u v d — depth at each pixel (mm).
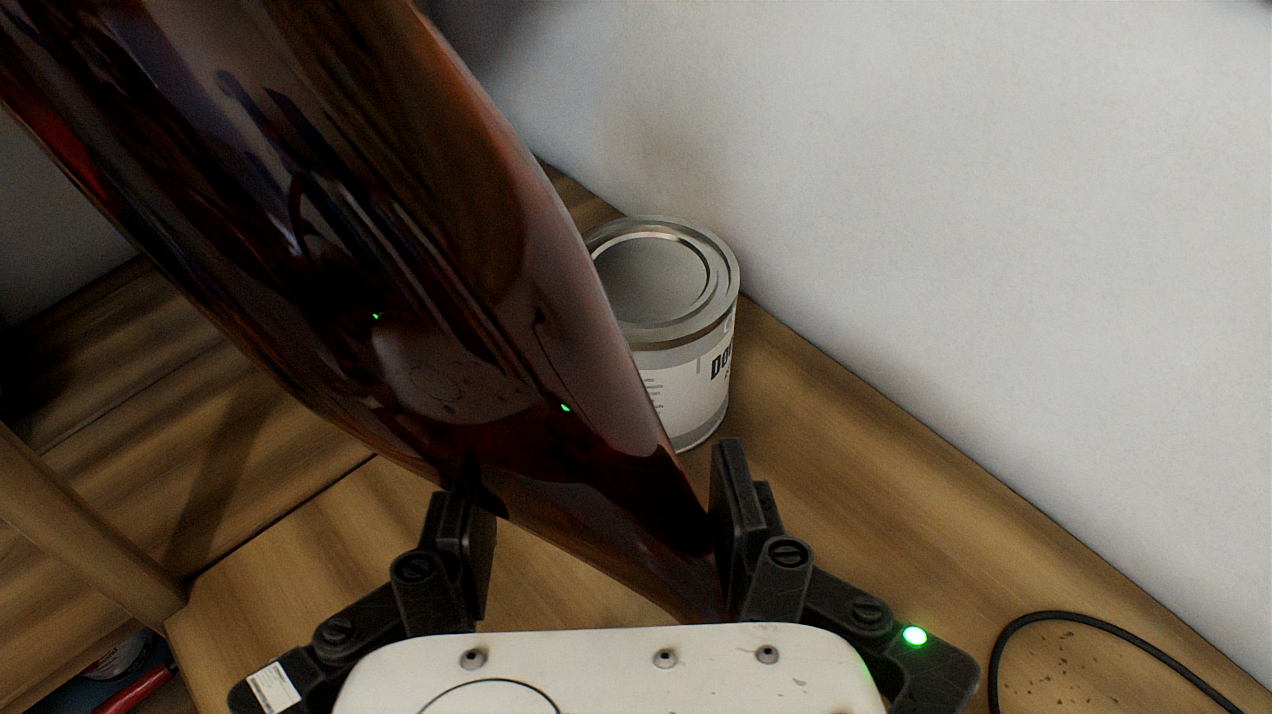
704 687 119
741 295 569
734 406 497
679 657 126
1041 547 415
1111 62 265
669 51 480
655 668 123
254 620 405
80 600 411
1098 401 362
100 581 353
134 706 698
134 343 562
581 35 546
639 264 425
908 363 468
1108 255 315
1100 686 357
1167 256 290
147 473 476
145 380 534
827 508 443
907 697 133
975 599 398
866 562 418
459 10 671
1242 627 345
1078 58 276
